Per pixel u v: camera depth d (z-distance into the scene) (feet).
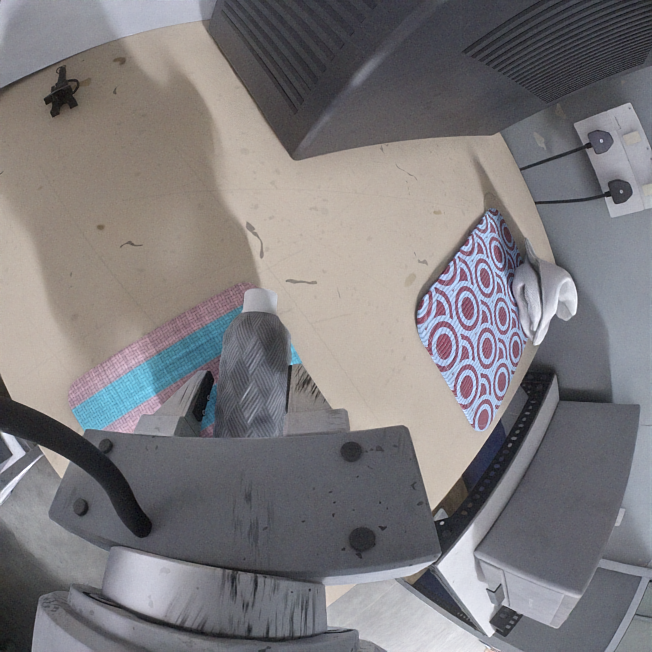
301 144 0.492
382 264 0.681
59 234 0.352
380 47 0.256
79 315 0.373
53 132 0.320
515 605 1.076
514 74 0.391
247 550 0.167
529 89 0.503
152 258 0.444
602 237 1.171
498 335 0.907
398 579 3.611
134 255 0.427
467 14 0.183
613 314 1.296
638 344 1.168
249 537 0.177
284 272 0.562
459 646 5.165
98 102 0.367
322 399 0.352
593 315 1.444
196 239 0.484
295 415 0.321
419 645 4.061
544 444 1.523
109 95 0.378
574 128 0.962
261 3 0.300
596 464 1.075
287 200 0.576
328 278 0.608
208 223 0.496
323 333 0.593
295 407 0.342
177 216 0.467
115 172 0.405
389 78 0.334
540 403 1.615
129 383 0.408
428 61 0.303
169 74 0.446
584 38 0.194
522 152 1.342
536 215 1.308
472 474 3.657
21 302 0.311
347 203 0.648
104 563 1.803
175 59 0.449
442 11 0.179
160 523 0.179
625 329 1.240
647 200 0.745
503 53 0.293
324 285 0.602
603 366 1.488
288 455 0.243
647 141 0.570
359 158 0.681
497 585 1.119
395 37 0.233
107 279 0.402
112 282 0.406
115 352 0.403
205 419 0.465
